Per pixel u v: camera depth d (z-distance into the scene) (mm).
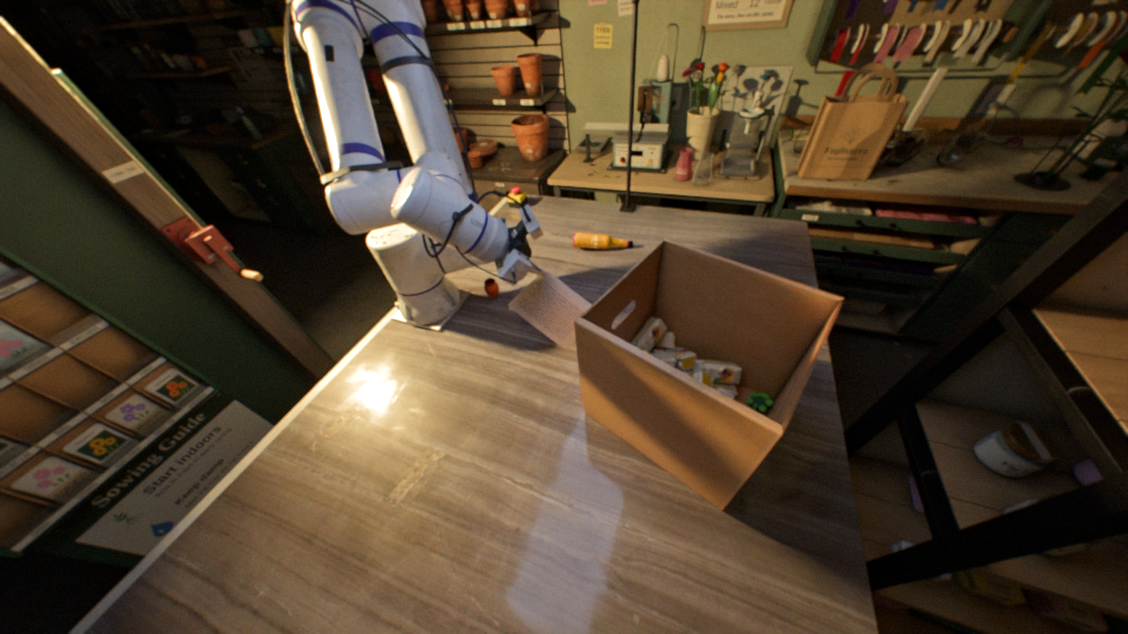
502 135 2582
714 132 2120
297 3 751
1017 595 785
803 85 1836
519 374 950
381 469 795
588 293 1160
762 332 725
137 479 1127
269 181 2984
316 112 3010
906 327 1876
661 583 609
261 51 2448
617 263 1262
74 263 934
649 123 1938
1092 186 1331
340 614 615
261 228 3616
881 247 1618
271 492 778
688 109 2087
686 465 652
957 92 1667
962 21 1505
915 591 845
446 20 2097
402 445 832
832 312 608
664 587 605
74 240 928
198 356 1218
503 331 1069
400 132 2725
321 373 1568
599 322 686
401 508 732
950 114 1728
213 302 1229
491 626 587
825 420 790
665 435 635
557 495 724
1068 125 1616
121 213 995
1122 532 428
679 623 571
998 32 1405
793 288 629
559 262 1295
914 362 1876
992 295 630
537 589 617
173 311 1136
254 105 3191
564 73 2174
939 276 1660
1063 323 570
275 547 699
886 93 1752
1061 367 516
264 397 1446
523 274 708
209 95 3292
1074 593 575
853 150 1440
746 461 519
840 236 1705
